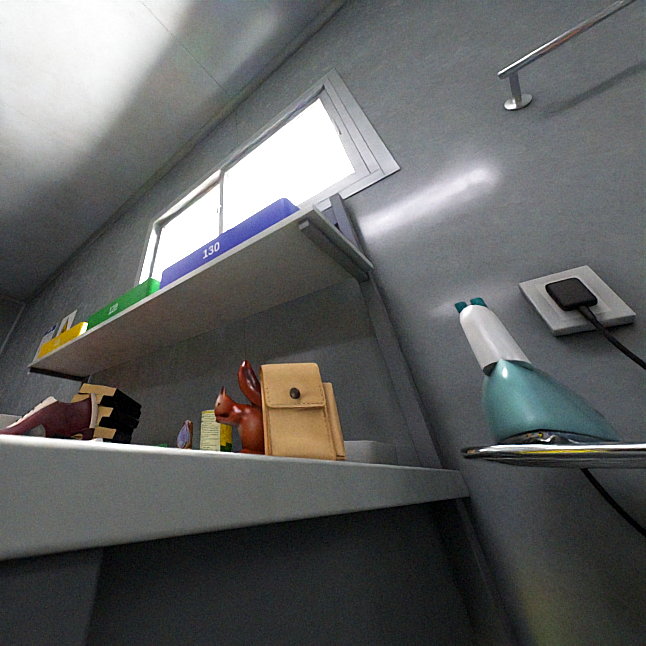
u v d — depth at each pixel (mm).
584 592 335
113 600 123
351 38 1304
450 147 715
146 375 1186
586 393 399
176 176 2158
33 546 87
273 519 154
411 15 1075
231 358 898
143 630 126
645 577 315
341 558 230
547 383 248
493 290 524
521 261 515
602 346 408
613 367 394
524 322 476
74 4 1575
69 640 90
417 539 328
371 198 810
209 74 1839
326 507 187
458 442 464
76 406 647
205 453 143
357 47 1233
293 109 1368
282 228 544
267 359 801
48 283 3897
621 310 390
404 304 618
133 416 839
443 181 686
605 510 349
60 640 89
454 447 464
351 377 624
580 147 533
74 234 3139
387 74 1012
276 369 350
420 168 746
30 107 2034
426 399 518
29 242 3270
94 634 115
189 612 141
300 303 812
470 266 566
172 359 1112
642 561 320
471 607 341
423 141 778
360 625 213
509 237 544
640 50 538
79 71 1841
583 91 571
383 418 549
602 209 474
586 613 328
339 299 732
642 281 411
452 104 769
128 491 112
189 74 1841
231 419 452
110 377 1397
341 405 612
